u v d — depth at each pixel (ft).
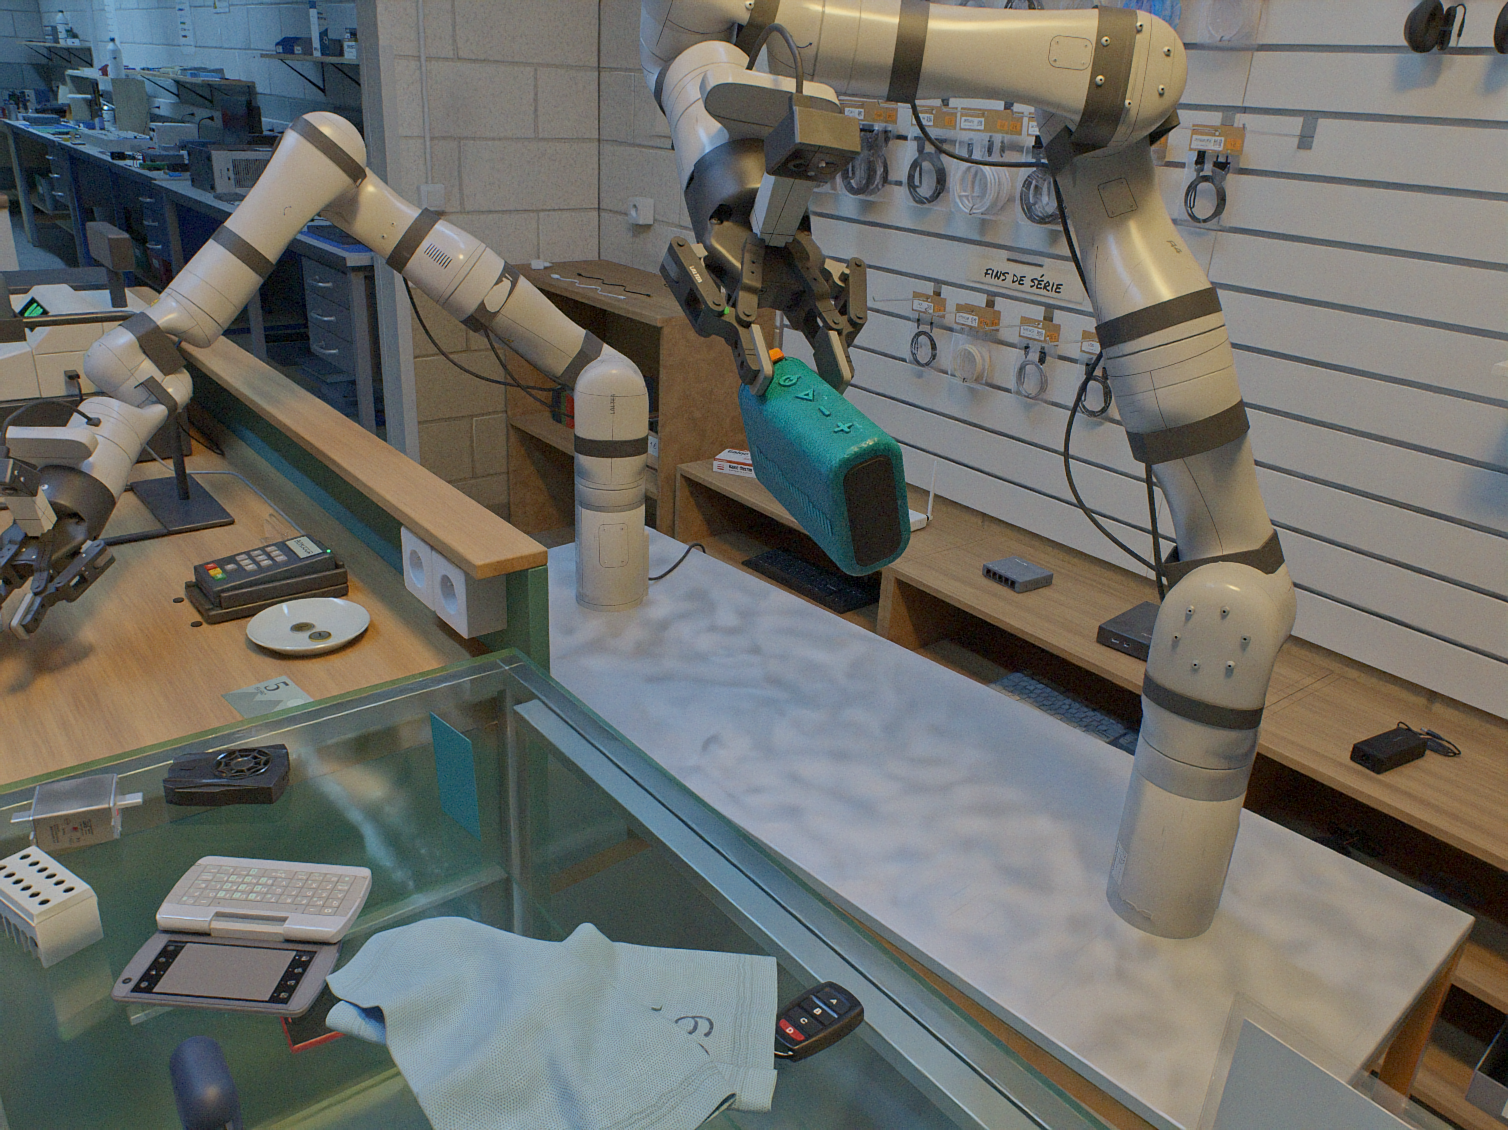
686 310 2.276
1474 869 6.417
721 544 10.301
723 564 5.608
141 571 4.434
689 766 3.953
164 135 21.398
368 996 2.217
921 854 3.566
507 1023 2.093
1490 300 5.860
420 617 4.193
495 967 2.281
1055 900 3.395
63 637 3.911
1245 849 3.677
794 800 3.798
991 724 4.322
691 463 10.067
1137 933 3.280
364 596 4.331
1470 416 6.043
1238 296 6.895
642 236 11.770
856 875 3.455
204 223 18.515
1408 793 5.761
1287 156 6.502
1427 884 6.257
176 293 4.032
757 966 2.387
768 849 3.584
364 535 4.769
